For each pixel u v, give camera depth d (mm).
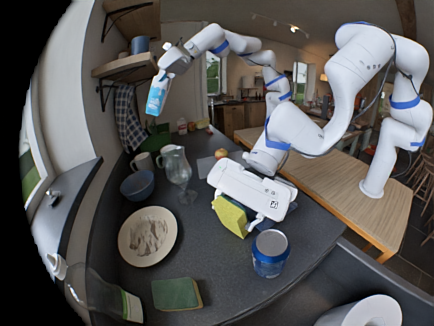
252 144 877
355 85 200
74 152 157
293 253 274
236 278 215
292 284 233
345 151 2953
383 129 387
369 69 178
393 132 354
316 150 286
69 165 143
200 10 1309
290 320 236
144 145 634
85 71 122
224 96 3066
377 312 113
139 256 185
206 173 541
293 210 395
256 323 228
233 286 198
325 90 5481
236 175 319
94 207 167
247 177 311
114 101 391
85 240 83
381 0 572
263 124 3532
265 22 2048
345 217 411
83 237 81
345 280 309
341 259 318
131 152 562
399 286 147
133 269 157
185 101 1001
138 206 333
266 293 189
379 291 196
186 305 123
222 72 3112
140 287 128
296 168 650
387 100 7548
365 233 344
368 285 233
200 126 1034
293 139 281
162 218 305
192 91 1003
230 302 165
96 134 241
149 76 606
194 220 338
